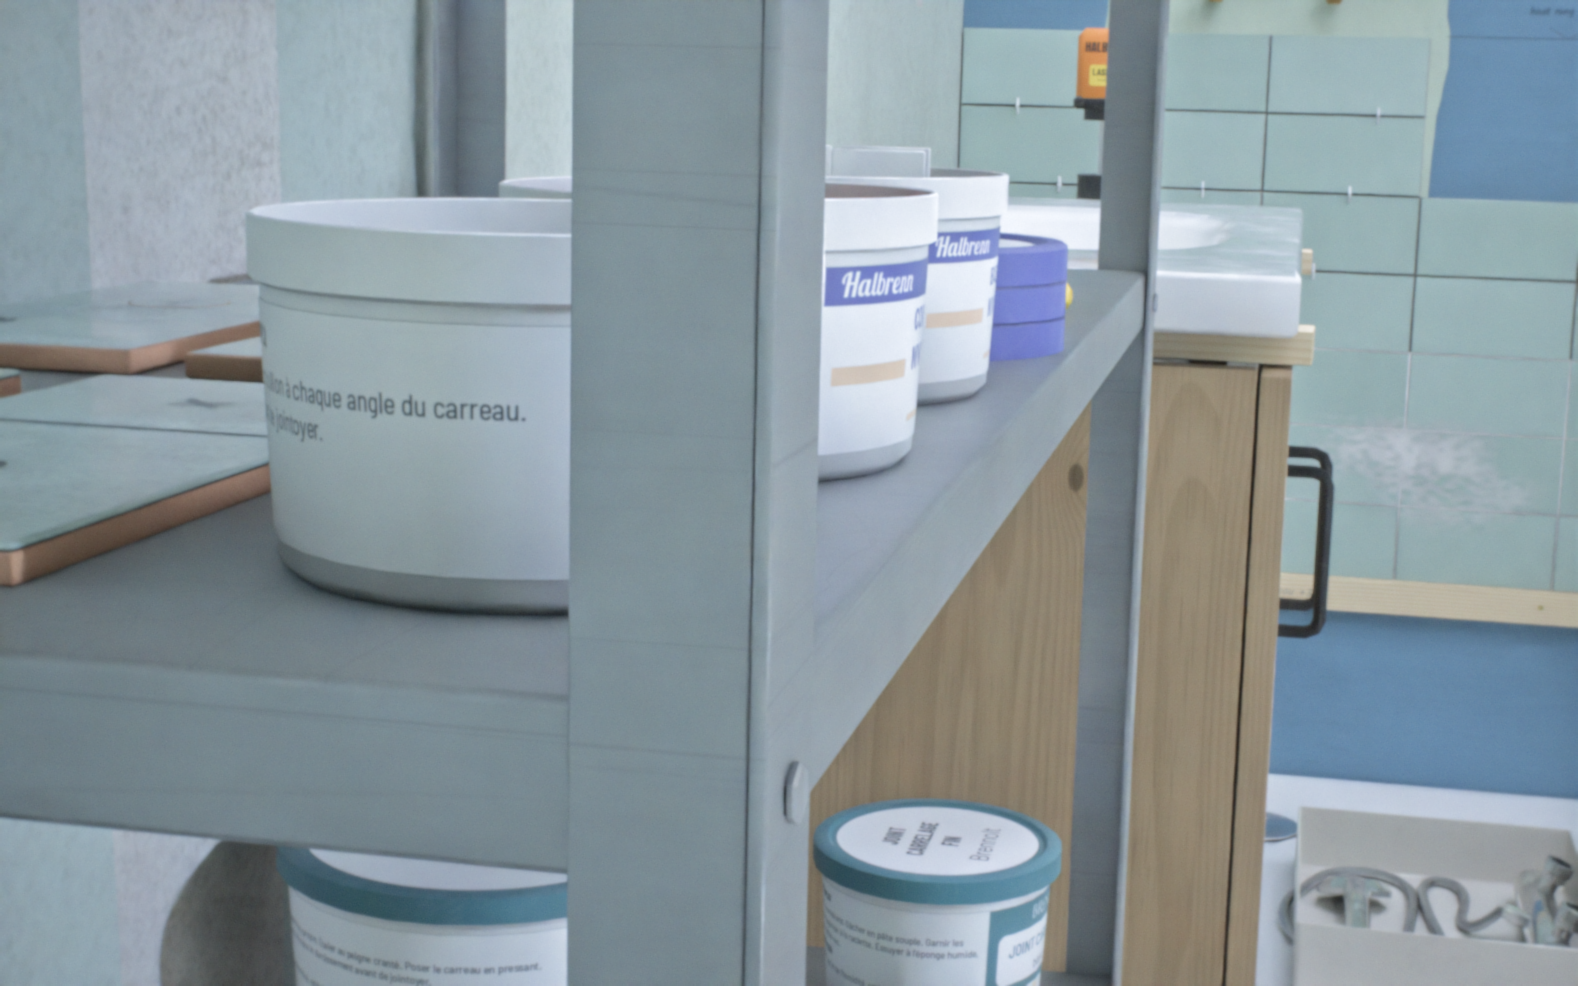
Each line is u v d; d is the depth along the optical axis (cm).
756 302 31.0
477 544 37.3
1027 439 65.1
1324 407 297.7
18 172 81.6
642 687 32.2
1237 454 128.1
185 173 93.7
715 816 32.3
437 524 37.3
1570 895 262.2
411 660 34.8
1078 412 80.4
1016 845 111.1
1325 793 302.2
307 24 104.4
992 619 132.5
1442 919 257.4
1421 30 288.8
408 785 33.6
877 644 42.5
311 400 38.1
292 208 42.6
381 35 112.8
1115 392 115.0
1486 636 299.2
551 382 36.7
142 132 90.0
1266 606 129.2
